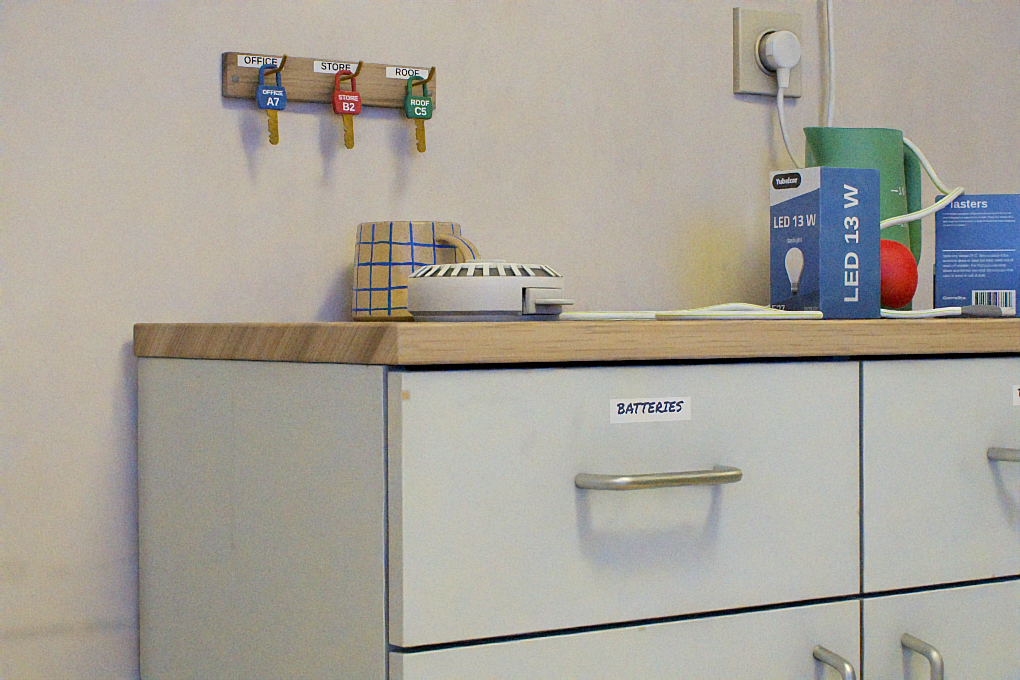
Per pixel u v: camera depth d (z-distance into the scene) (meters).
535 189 1.770
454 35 1.719
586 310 1.804
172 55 1.565
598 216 1.811
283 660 1.346
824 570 1.428
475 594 1.253
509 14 1.752
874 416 1.456
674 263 1.863
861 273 1.536
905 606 1.476
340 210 1.654
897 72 2.033
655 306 1.850
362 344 1.247
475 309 1.402
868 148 1.757
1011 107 2.134
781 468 1.403
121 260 1.541
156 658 1.513
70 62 1.516
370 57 1.670
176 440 1.480
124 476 1.544
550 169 1.779
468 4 1.727
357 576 1.263
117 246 1.539
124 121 1.542
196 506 1.453
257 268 1.610
